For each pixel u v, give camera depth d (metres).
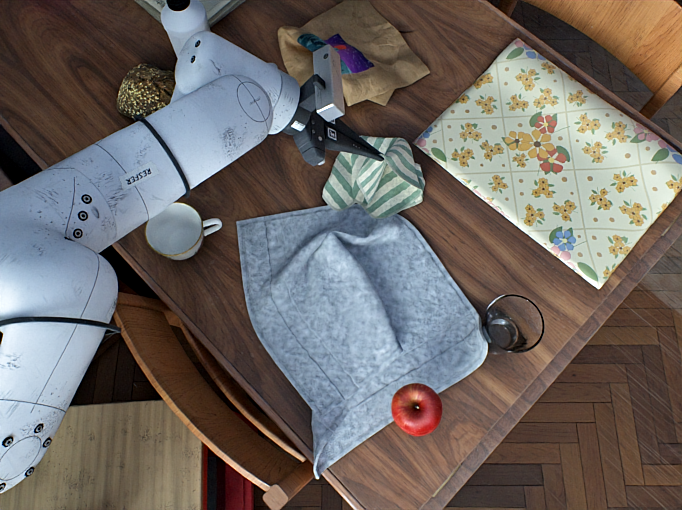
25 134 0.999
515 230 0.934
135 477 0.882
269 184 0.964
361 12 1.078
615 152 0.966
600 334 1.632
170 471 0.885
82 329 0.428
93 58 1.052
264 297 0.885
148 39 1.066
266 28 1.073
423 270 0.908
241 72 0.645
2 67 1.046
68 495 0.874
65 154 0.986
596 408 1.564
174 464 0.888
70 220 0.471
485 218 0.942
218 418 0.819
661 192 0.939
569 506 1.483
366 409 0.837
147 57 1.052
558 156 0.975
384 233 0.913
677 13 0.981
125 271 1.703
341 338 0.863
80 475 0.884
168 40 1.065
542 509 1.481
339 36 1.063
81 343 0.432
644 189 0.945
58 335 0.411
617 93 1.901
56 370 0.420
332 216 0.940
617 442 1.535
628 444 1.533
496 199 0.949
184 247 0.919
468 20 1.076
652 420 1.553
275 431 0.961
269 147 0.988
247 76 0.650
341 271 0.883
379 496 0.802
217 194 0.959
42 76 1.039
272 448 0.860
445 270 0.908
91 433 0.904
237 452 0.753
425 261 0.913
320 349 0.857
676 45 1.007
